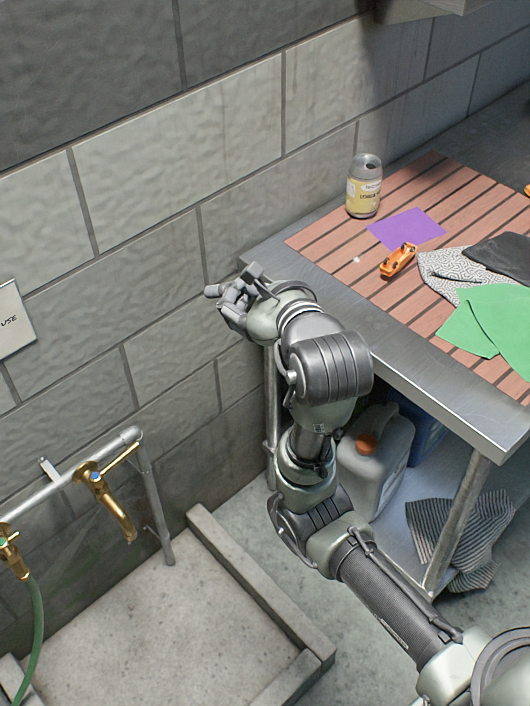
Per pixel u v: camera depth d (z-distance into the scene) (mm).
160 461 1538
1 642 1500
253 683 1561
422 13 1122
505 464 1712
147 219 1095
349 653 1630
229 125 1104
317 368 690
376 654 1627
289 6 1051
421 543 1572
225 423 1647
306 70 1156
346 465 1478
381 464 1451
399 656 1623
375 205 1336
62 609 1604
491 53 1540
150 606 1682
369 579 872
